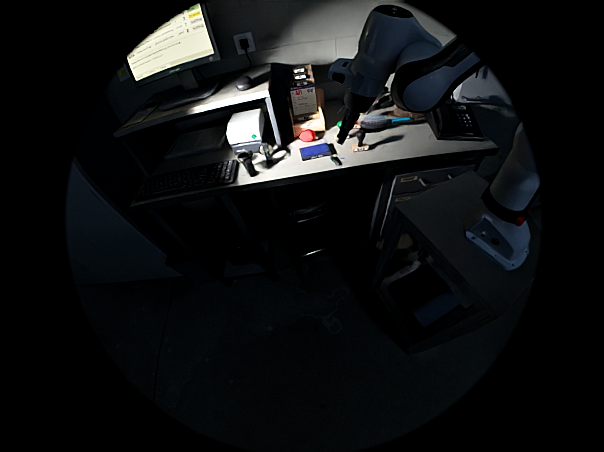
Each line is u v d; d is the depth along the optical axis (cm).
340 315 127.8
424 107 33.8
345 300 133.1
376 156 75.0
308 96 85.9
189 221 170.6
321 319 127.9
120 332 135.2
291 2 76.4
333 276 144.5
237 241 120.0
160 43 59.1
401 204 69.5
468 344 104.7
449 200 67.7
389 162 72.9
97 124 89.0
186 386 110.6
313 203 98.2
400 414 90.3
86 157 82.7
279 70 99.0
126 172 110.1
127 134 77.1
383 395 97.8
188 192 77.2
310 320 128.4
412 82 31.1
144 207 78.8
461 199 67.2
